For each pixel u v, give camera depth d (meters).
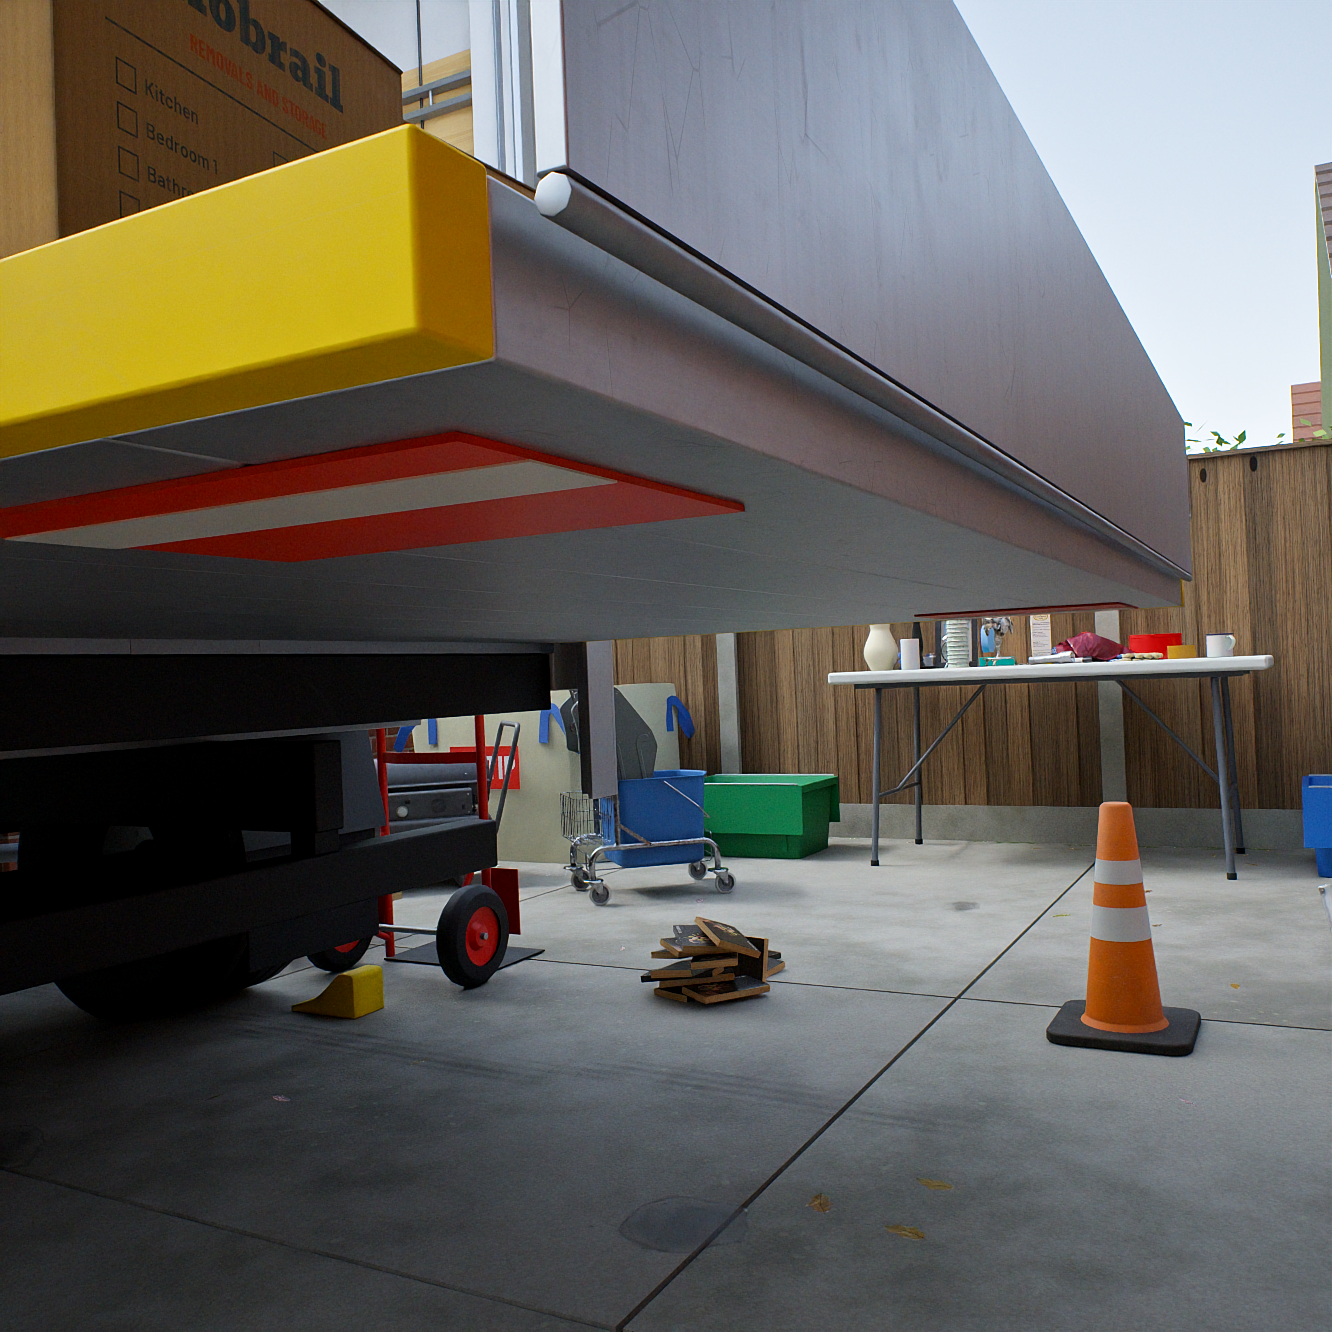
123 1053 2.520
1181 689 4.711
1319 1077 2.087
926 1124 1.954
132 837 2.904
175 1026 2.714
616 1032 2.538
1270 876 3.993
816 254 0.460
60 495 0.472
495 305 0.304
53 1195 1.803
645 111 0.342
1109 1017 2.344
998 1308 1.382
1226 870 4.141
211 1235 1.651
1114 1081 2.115
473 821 2.539
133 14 0.604
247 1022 2.725
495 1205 1.715
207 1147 1.976
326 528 0.575
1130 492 1.267
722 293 0.383
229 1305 1.458
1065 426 0.932
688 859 4.103
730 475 0.492
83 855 3.052
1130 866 2.359
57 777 2.434
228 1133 2.036
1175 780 4.724
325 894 2.108
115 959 1.734
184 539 0.586
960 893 3.931
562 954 3.287
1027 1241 1.541
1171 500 1.660
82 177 0.570
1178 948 3.062
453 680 2.261
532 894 4.240
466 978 2.915
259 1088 2.264
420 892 4.373
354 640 1.965
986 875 4.247
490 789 5.052
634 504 0.538
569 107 0.305
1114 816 2.373
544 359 0.323
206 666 1.756
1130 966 2.337
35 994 3.059
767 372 0.458
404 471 0.433
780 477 0.502
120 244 0.324
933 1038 2.407
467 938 2.945
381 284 0.281
